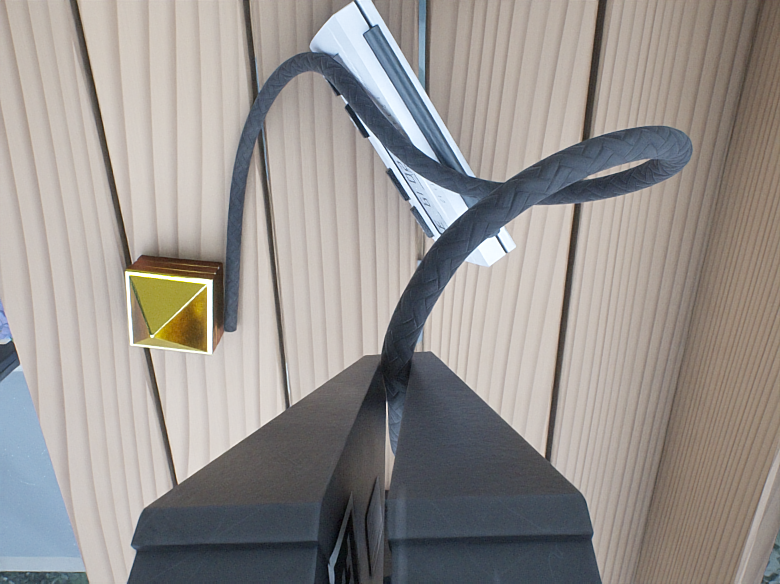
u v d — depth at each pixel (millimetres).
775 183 277
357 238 346
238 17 299
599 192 218
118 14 301
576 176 141
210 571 75
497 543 72
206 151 328
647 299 355
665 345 368
